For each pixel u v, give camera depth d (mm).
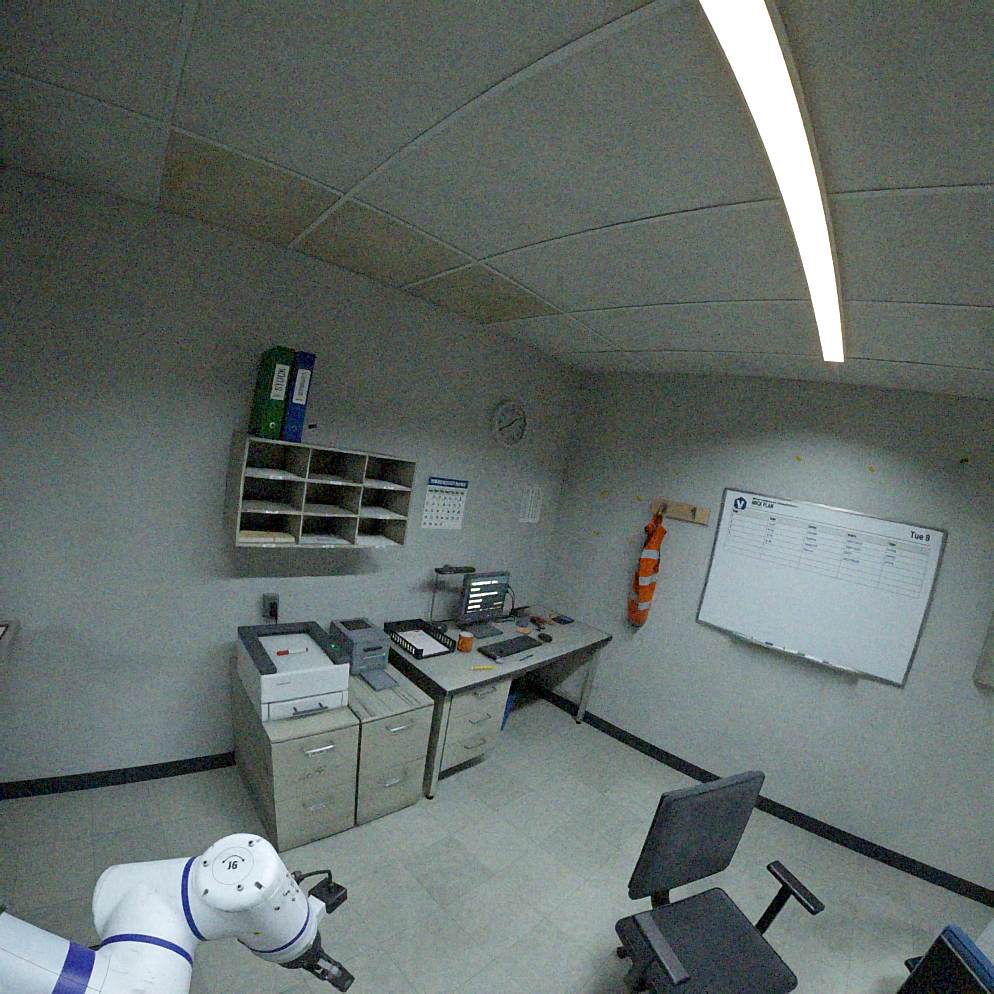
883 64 374
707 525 2502
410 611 2515
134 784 1434
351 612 2232
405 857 1542
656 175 888
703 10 391
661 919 956
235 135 855
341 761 1540
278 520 1869
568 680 3132
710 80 551
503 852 1664
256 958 900
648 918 815
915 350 1266
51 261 1002
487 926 1241
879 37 336
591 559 3089
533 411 2955
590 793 2170
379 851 1545
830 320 1231
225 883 305
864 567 1804
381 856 1519
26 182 854
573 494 3241
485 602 2620
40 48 431
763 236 998
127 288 1229
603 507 3050
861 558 1821
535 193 1089
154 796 1421
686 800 984
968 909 996
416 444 2346
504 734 2703
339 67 645
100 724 1343
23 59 442
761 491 2272
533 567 3262
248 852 347
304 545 1685
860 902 1212
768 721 2080
